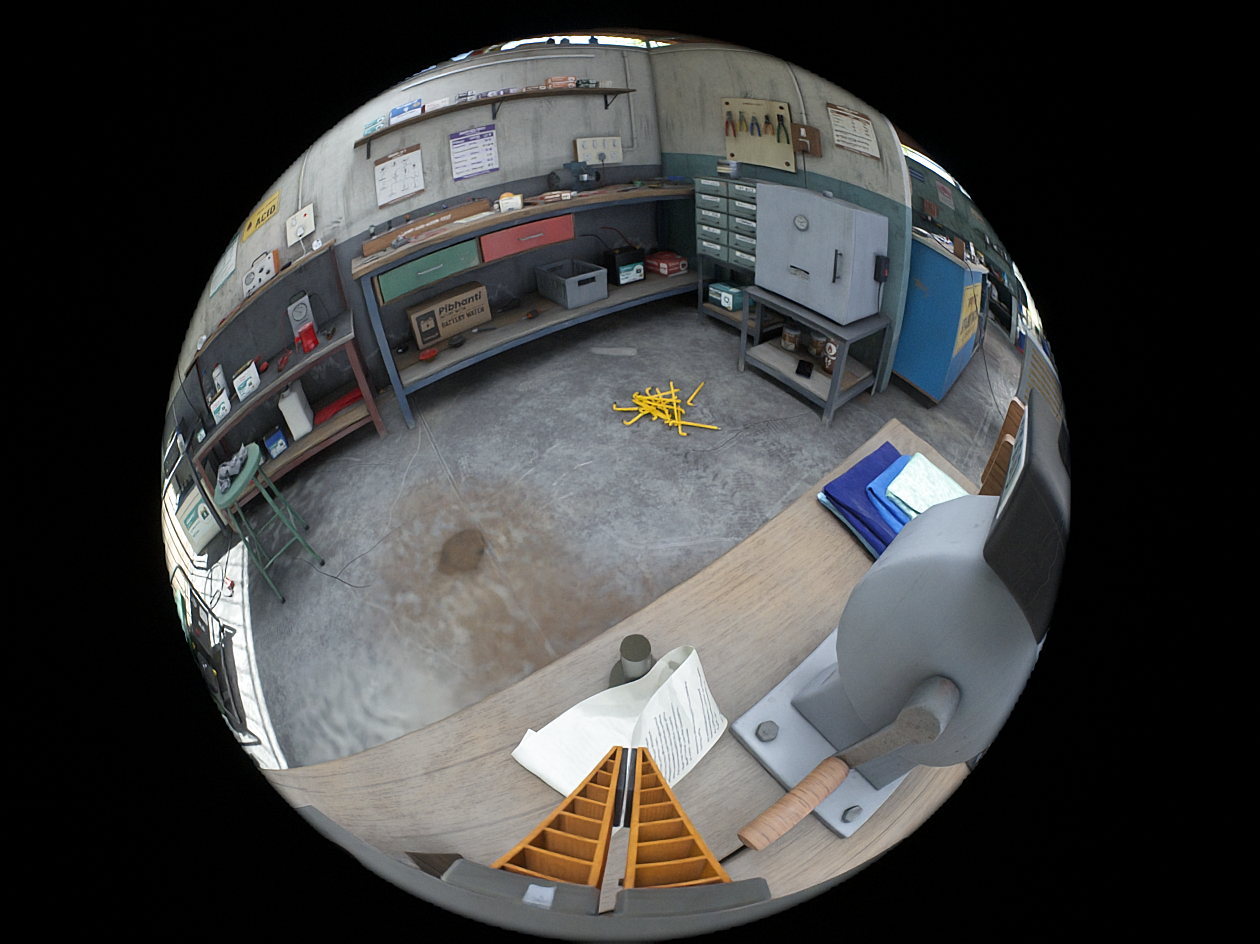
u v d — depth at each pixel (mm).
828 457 1513
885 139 818
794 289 1484
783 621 282
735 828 178
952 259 1082
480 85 1181
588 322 2414
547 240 1641
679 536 1317
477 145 1523
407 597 1205
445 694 983
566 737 225
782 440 1593
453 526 1400
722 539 1296
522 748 214
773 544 330
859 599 139
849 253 1159
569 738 225
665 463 1542
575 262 2195
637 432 1671
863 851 124
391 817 175
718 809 191
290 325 1528
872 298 1406
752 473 1480
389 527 1411
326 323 1616
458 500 1483
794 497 1389
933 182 2595
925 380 1631
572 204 1566
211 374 1223
